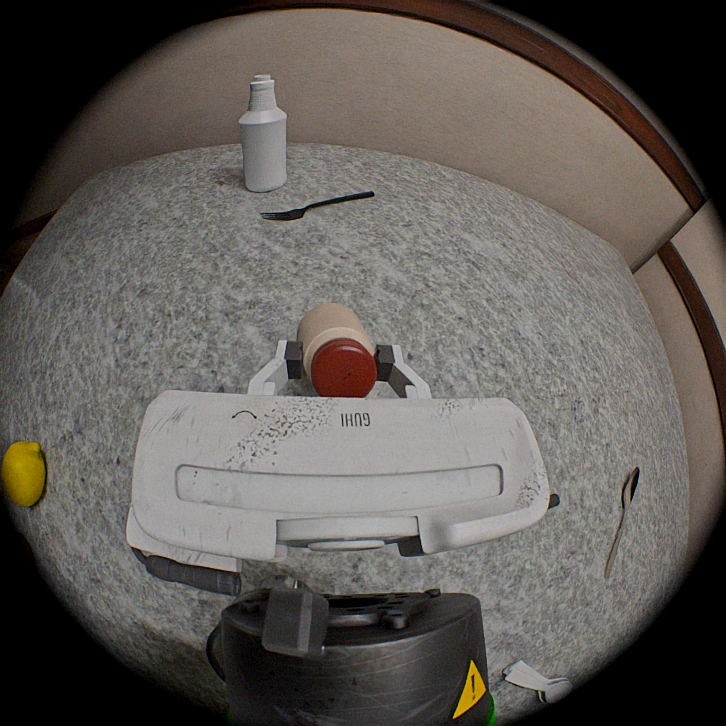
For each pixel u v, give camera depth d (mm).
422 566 229
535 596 219
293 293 330
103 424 222
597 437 323
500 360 342
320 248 368
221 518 82
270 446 106
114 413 231
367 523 79
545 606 212
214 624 166
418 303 355
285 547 107
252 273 334
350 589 211
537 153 514
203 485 91
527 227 512
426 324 343
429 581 223
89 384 234
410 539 104
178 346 279
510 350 352
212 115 459
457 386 316
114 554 167
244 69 348
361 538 80
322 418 118
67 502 169
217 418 109
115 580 152
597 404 348
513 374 337
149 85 294
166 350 274
